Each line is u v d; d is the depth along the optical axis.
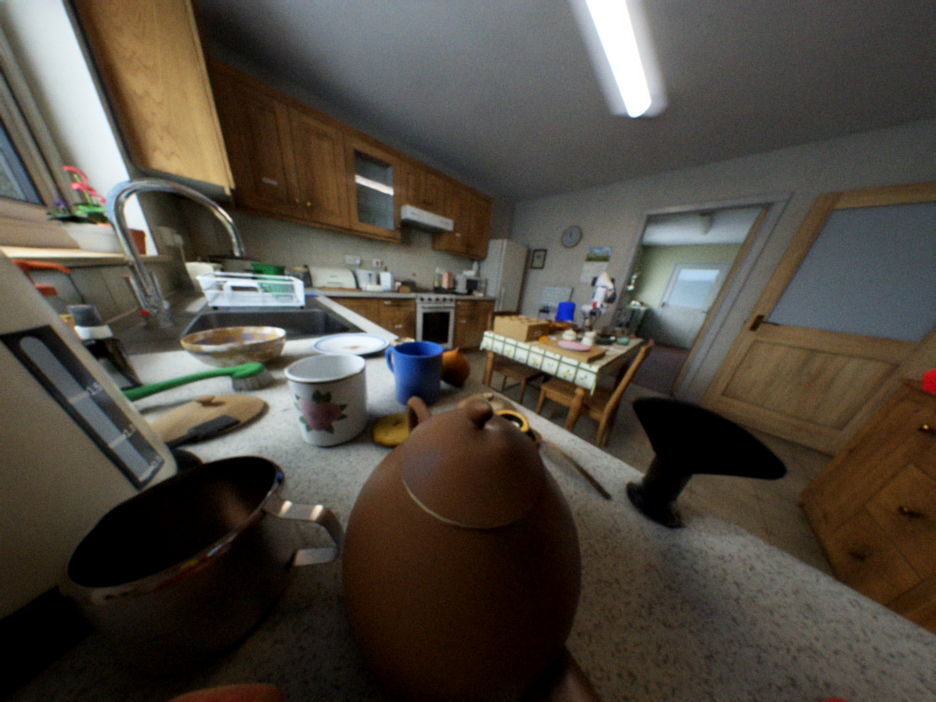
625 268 2.707
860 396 1.686
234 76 1.322
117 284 0.649
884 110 1.395
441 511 0.089
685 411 0.191
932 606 0.662
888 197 1.484
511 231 3.800
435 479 0.096
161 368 0.384
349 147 1.786
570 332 1.570
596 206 2.829
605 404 1.351
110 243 0.689
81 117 0.799
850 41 1.068
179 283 1.158
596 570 0.169
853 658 0.138
